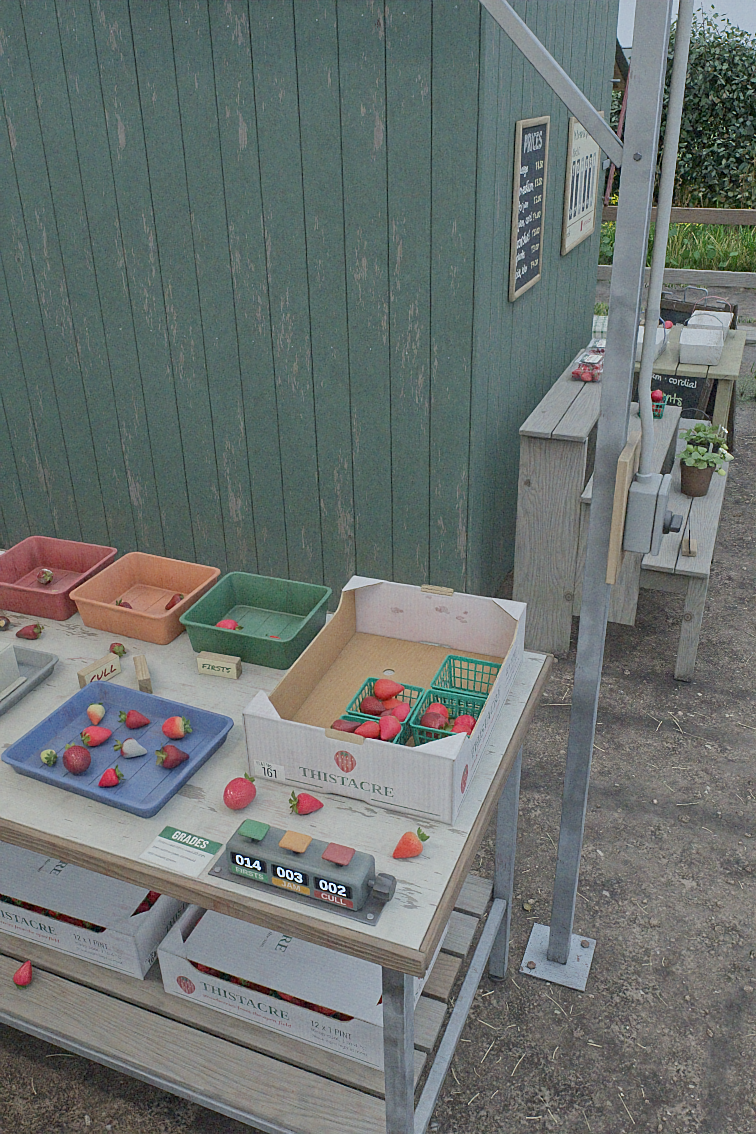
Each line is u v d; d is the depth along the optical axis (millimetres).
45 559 2098
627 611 3108
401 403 3012
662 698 3064
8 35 2961
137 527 3683
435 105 2572
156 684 1695
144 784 1448
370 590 1778
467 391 2909
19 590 1890
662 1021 2019
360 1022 1584
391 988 1267
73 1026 1717
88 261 3225
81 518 3779
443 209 2689
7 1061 1969
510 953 2186
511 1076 1916
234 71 2738
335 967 1686
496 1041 1987
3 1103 1886
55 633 1860
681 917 2269
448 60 2508
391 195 2727
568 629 3224
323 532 3355
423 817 1372
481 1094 1883
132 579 2011
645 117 1328
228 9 2665
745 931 2226
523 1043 1981
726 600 3620
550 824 2563
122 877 1322
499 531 3506
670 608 3575
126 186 3040
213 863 1303
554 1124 1825
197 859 1309
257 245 2957
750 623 3466
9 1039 2015
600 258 9590
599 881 2378
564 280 3904
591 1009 2049
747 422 5433
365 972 1675
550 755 2821
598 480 1597
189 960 1756
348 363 3023
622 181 1377
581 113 1366
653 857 2446
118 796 1379
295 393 3144
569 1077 1911
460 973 2141
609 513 1616
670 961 2156
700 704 3032
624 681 3153
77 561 2067
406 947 1174
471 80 2508
